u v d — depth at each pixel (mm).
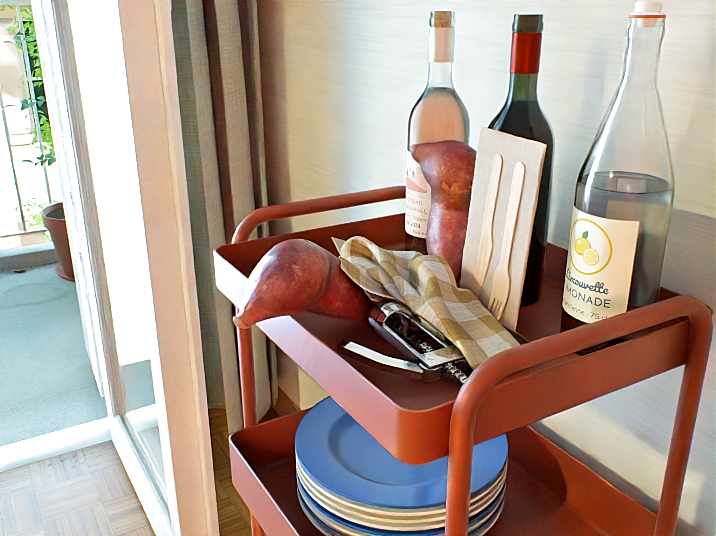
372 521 784
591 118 807
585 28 791
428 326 693
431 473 839
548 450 912
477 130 981
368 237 941
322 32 1303
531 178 658
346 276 705
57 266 2799
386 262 743
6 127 2691
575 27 802
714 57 669
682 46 694
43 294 2595
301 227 1543
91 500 1546
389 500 773
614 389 619
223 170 1571
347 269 709
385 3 1114
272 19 1474
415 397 611
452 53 826
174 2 1402
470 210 752
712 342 727
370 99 1204
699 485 774
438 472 841
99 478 1615
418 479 829
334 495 795
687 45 690
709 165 693
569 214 863
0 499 1550
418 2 1041
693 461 775
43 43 1638
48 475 1626
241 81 1419
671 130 722
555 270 841
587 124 814
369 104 1210
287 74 1461
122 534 1449
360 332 727
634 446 843
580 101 816
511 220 686
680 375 768
